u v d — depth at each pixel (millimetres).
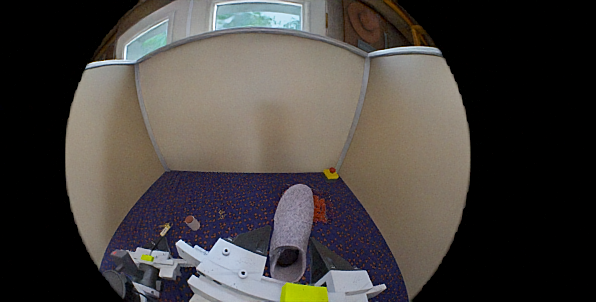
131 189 340
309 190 145
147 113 415
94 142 142
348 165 563
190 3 200
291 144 563
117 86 201
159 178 541
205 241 300
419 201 167
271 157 601
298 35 296
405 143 240
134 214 301
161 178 544
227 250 64
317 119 494
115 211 221
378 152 366
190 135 509
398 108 250
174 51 287
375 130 376
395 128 277
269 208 442
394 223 245
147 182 453
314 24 344
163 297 98
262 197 493
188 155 572
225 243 71
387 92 282
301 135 537
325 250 94
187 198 450
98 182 159
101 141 179
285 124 504
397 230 223
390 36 325
